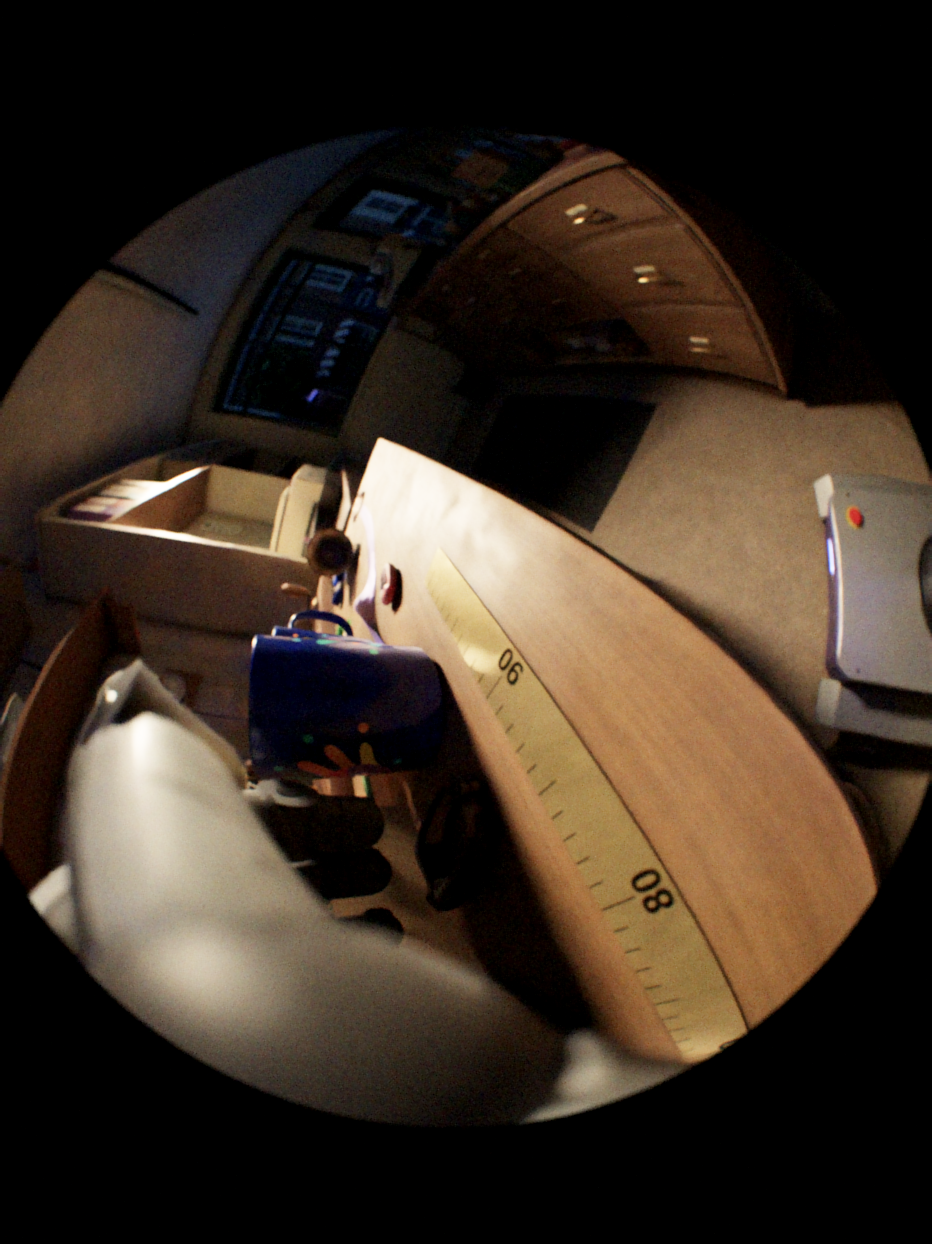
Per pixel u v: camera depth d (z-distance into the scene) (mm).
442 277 704
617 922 57
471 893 120
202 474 1063
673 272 239
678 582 806
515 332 1027
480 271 603
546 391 1447
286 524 923
